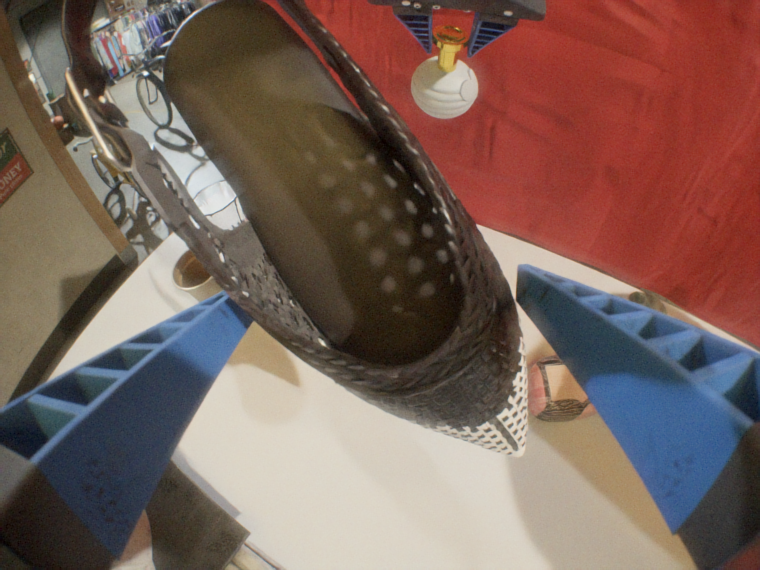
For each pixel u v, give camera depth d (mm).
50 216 1133
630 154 338
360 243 129
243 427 396
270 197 124
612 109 311
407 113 492
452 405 107
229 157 121
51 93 3486
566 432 354
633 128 311
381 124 108
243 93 117
